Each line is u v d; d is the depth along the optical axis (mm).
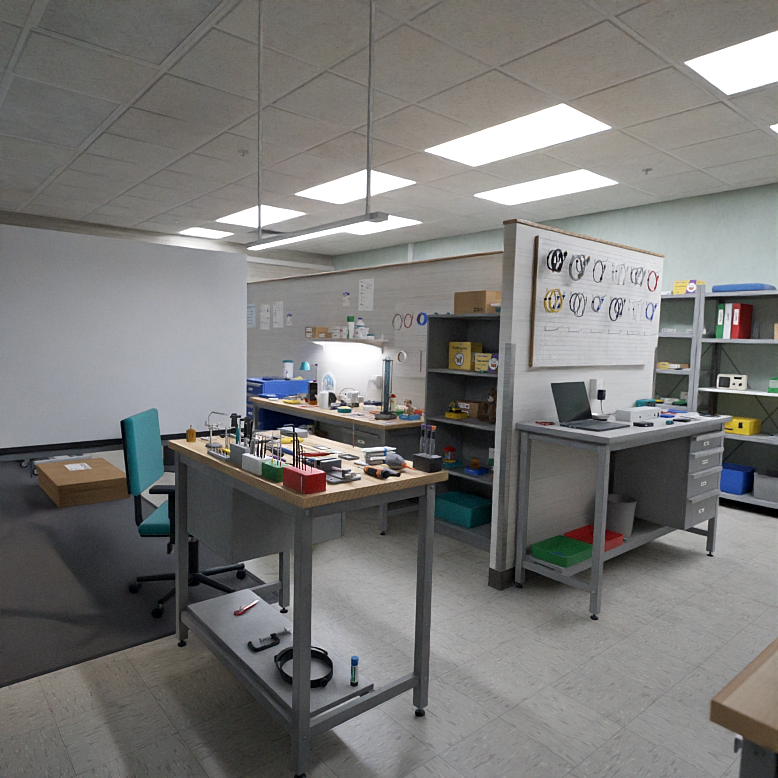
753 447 4986
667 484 3417
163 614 2728
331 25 2540
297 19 2500
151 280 3131
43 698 2086
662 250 5515
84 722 1963
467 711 2072
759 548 3845
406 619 2740
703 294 4835
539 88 3126
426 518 1964
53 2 2442
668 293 5153
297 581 1667
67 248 2865
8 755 1804
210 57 2863
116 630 2572
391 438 3927
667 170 4507
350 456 2153
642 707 2123
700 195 5238
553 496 3340
